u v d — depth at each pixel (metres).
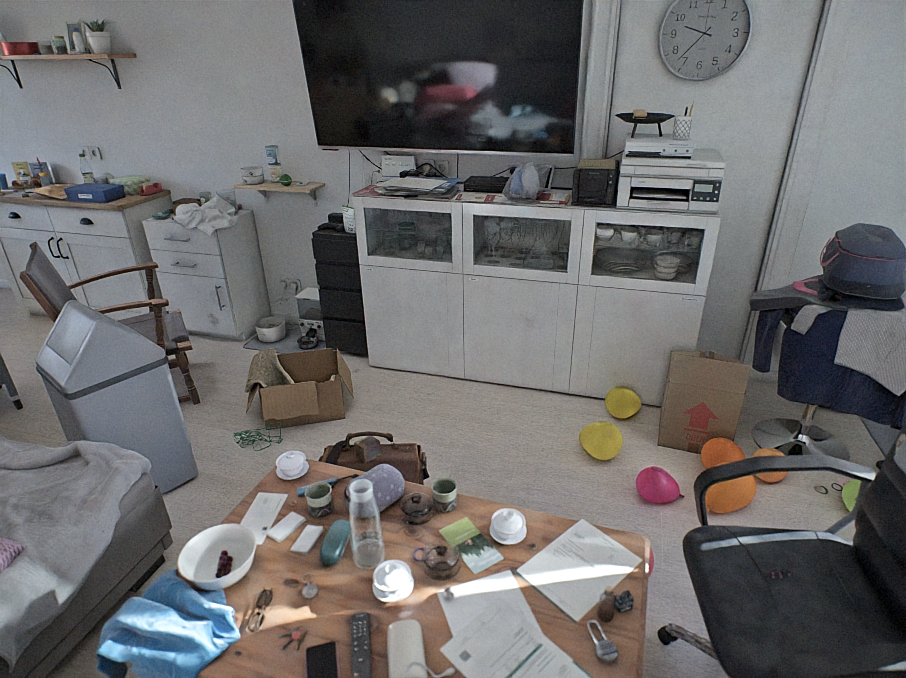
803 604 1.407
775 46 2.599
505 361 3.187
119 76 3.580
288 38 3.175
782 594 1.433
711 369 2.497
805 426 2.687
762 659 1.299
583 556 1.614
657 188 2.749
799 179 2.764
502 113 2.894
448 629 1.419
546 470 2.619
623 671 1.318
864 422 2.888
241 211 3.699
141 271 3.708
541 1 2.582
